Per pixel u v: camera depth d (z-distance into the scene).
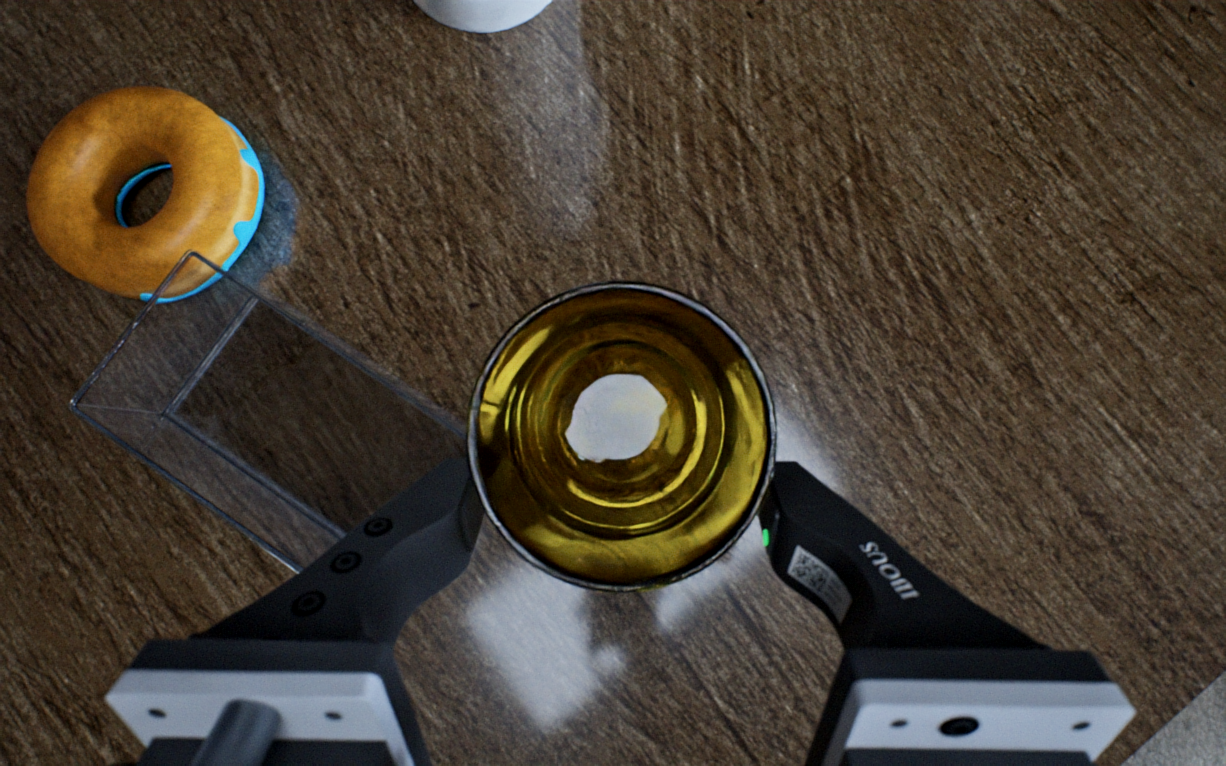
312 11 0.309
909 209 0.298
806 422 0.285
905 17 0.310
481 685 0.271
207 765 0.088
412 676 0.271
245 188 0.274
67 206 0.262
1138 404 0.287
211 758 0.089
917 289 0.293
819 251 0.295
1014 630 0.117
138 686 0.097
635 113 0.303
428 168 0.299
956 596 0.124
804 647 0.274
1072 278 0.294
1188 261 0.295
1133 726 0.270
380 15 0.309
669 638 0.274
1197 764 1.022
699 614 0.275
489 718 0.270
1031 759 0.100
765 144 0.301
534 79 0.305
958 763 0.100
